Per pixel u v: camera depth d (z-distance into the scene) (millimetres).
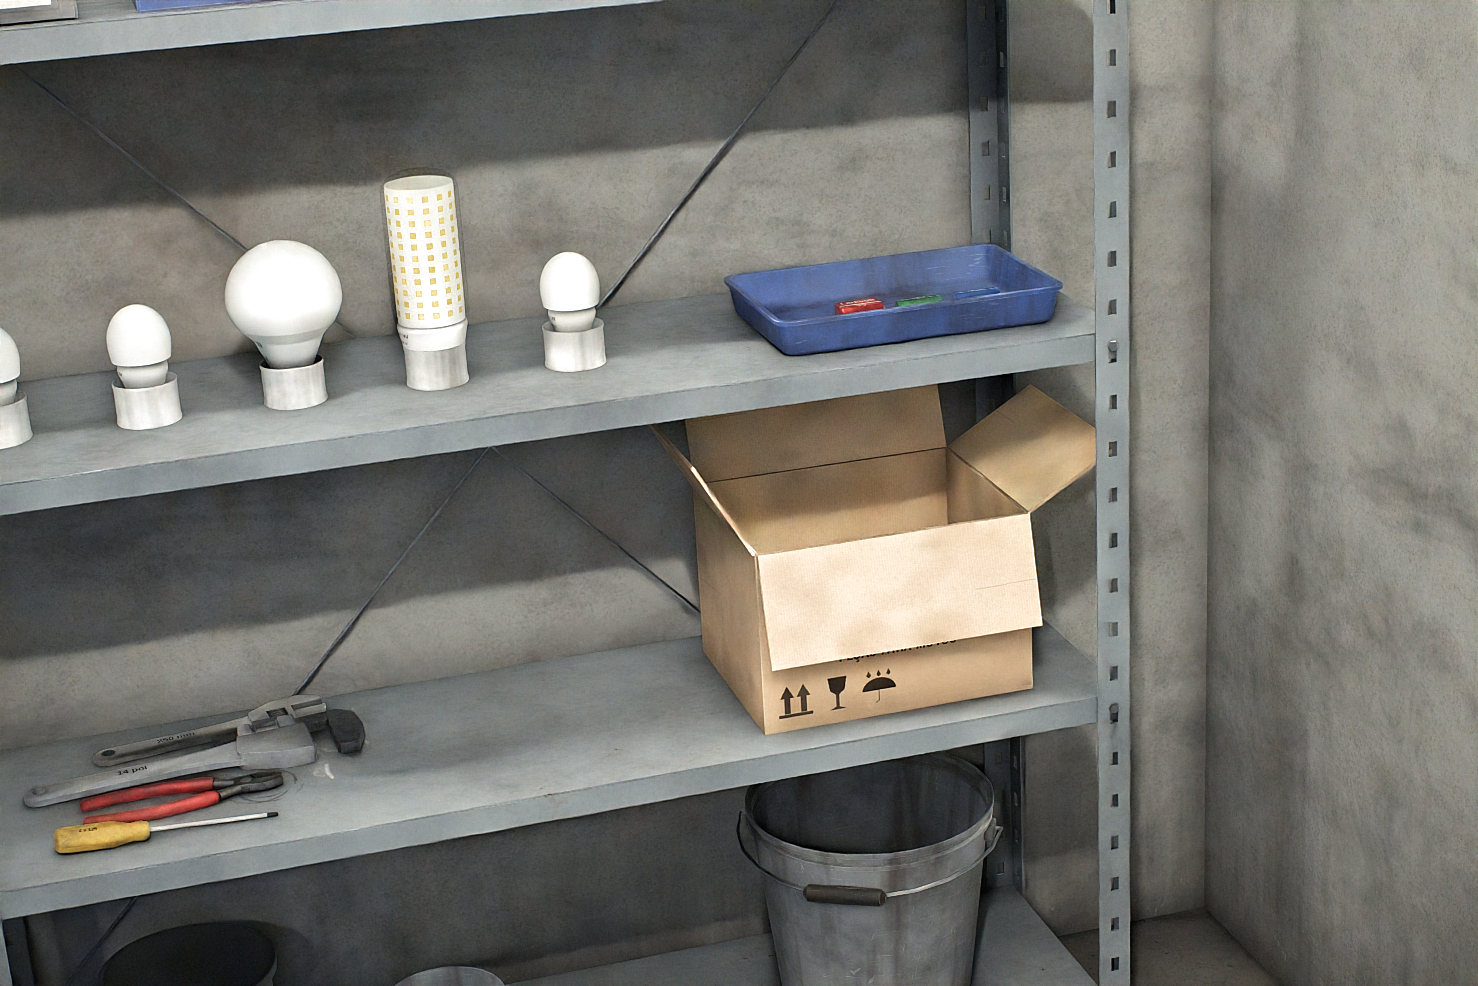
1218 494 2961
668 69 2636
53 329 2535
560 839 2883
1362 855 2741
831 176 2726
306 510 2672
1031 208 2807
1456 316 2394
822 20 2650
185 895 2769
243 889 2787
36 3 2107
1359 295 2569
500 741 2584
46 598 2619
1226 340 2881
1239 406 2873
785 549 2768
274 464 2276
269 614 2696
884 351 2455
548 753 2550
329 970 2849
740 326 2570
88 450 2288
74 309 2535
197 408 2396
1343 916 2806
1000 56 2702
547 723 2621
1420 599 2538
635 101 2636
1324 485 2702
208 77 2502
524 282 2663
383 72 2550
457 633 2766
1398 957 2694
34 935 2733
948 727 2570
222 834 2416
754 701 2586
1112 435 2515
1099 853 2669
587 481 2754
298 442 2277
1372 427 2582
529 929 2908
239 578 2674
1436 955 2613
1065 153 2798
